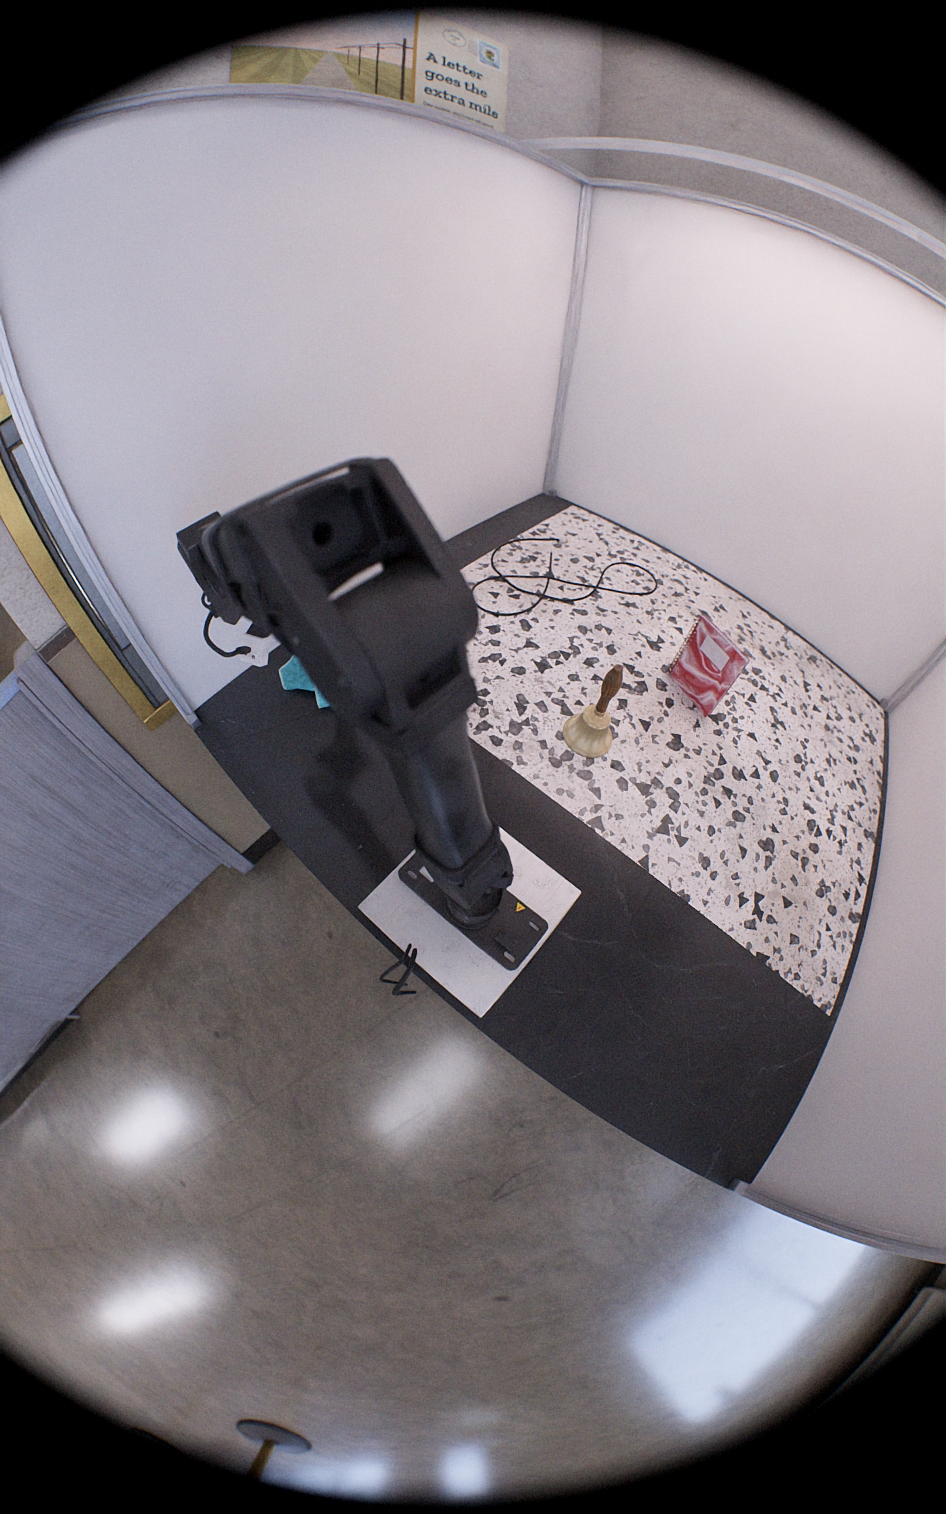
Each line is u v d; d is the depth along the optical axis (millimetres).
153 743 748
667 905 518
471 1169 846
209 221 156
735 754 644
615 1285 557
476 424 739
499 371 665
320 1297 536
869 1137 187
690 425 696
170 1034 992
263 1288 523
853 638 722
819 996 425
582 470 982
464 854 346
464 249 382
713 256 332
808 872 530
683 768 628
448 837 321
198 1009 1049
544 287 538
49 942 714
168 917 1194
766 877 530
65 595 436
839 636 751
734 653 570
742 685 729
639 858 552
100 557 386
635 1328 411
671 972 470
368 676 194
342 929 1221
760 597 868
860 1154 179
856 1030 344
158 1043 968
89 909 802
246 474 481
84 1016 961
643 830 574
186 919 1197
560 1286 582
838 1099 282
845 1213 126
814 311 293
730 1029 421
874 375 302
